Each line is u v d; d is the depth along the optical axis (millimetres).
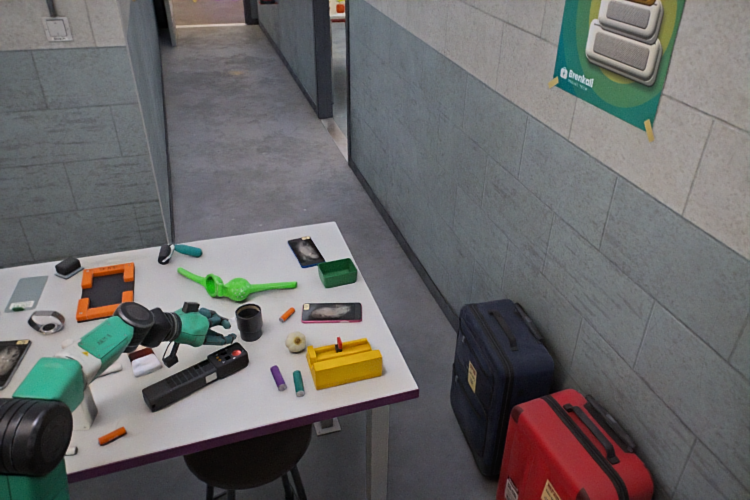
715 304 1293
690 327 1370
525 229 2004
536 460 1613
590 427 1582
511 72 1942
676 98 1309
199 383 1284
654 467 1567
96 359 992
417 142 2856
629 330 1573
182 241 3325
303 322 1479
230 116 4944
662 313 1448
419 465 2128
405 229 3230
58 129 2485
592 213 1646
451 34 2326
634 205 1483
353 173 4103
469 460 2151
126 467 1155
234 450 1486
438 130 2589
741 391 1265
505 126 2029
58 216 2665
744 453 1284
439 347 2644
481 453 2019
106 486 2039
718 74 1200
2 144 2450
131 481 2056
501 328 1949
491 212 2223
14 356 1357
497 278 2258
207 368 1296
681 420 1445
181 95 5338
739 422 1283
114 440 1179
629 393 1615
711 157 1244
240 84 5644
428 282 2981
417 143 2858
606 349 1680
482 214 2298
